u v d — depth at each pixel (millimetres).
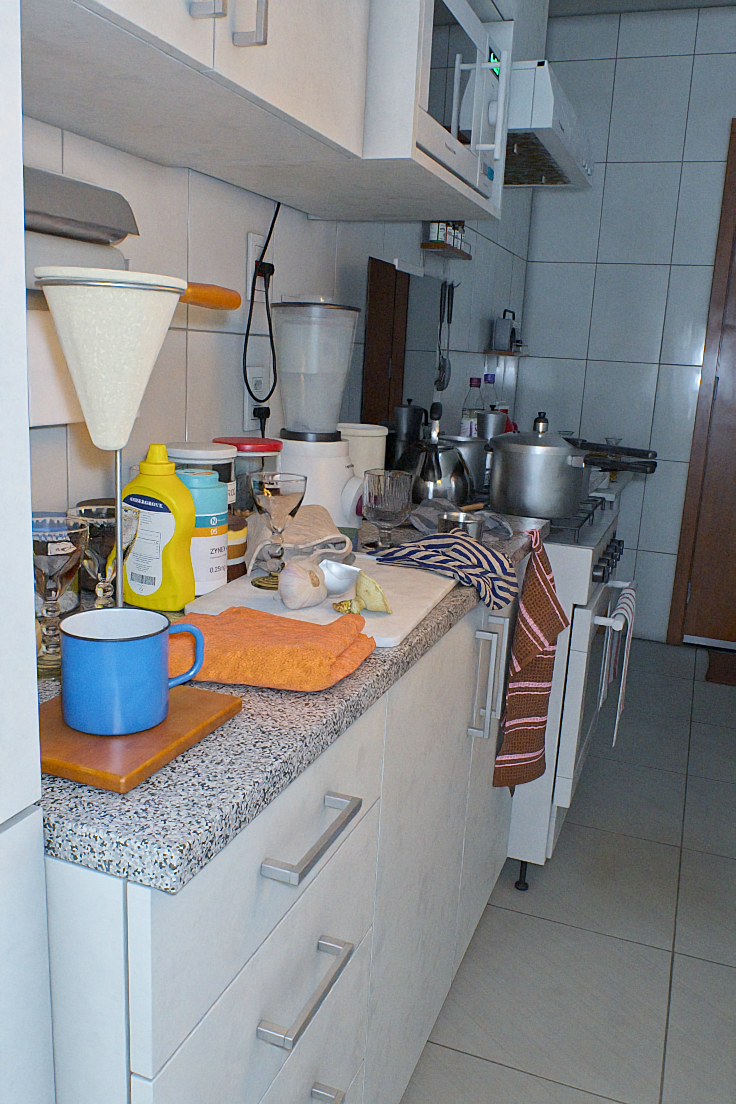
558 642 1873
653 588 3924
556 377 3903
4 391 499
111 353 616
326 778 833
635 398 3801
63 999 607
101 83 921
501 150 1663
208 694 763
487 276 3248
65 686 676
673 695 3318
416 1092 1457
